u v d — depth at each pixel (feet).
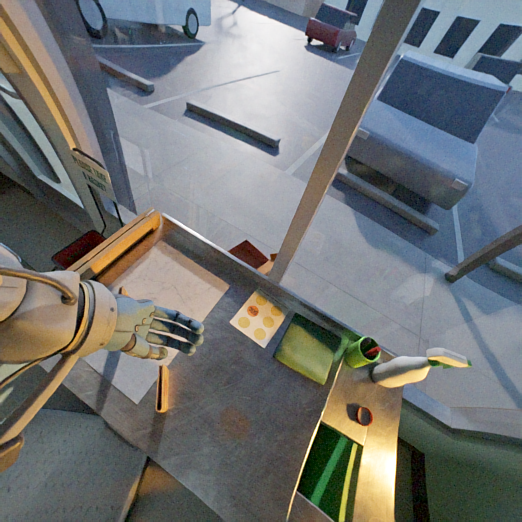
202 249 2.970
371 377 2.443
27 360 0.507
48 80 2.681
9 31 2.476
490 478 3.399
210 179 8.380
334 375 2.383
